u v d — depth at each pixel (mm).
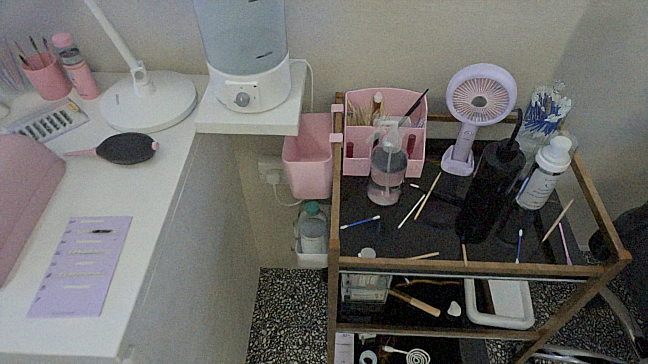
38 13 763
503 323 851
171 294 648
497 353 1233
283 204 1091
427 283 940
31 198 586
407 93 785
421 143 797
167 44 799
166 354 636
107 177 665
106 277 547
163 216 615
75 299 527
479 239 723
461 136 781
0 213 539
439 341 1130
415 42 772
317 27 759
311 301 1340
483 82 696
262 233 1266
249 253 1227
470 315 863
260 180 1083
